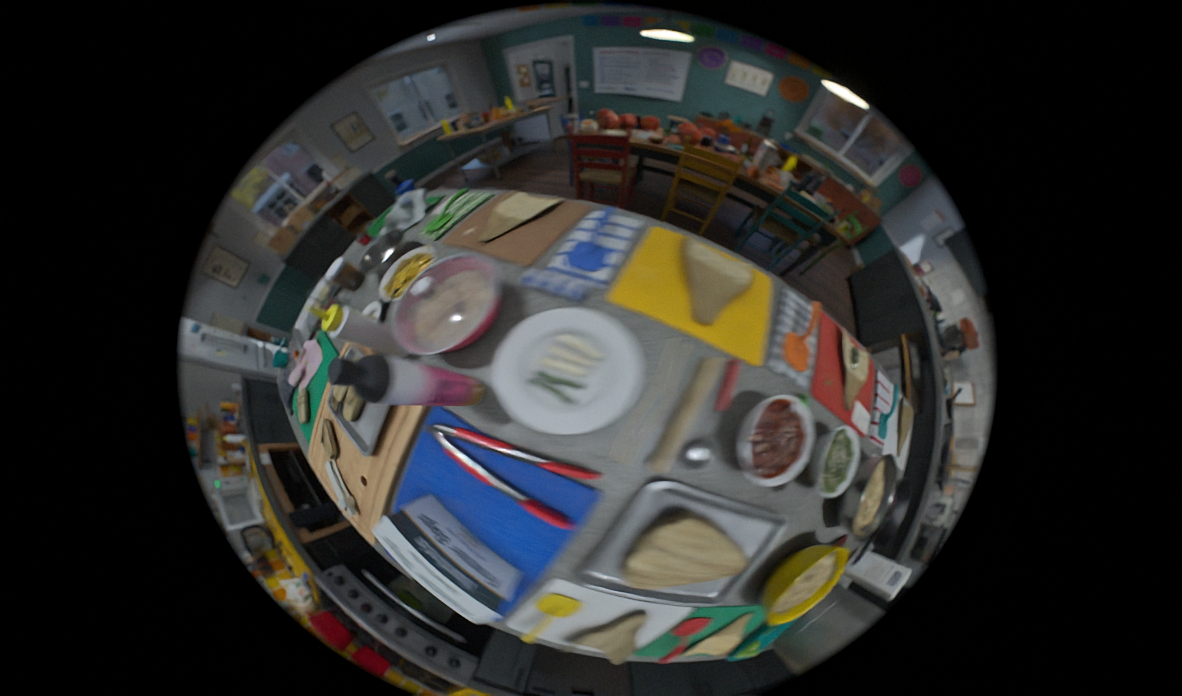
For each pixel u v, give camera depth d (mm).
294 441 654
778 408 228
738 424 272
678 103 1205
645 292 325
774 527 210
